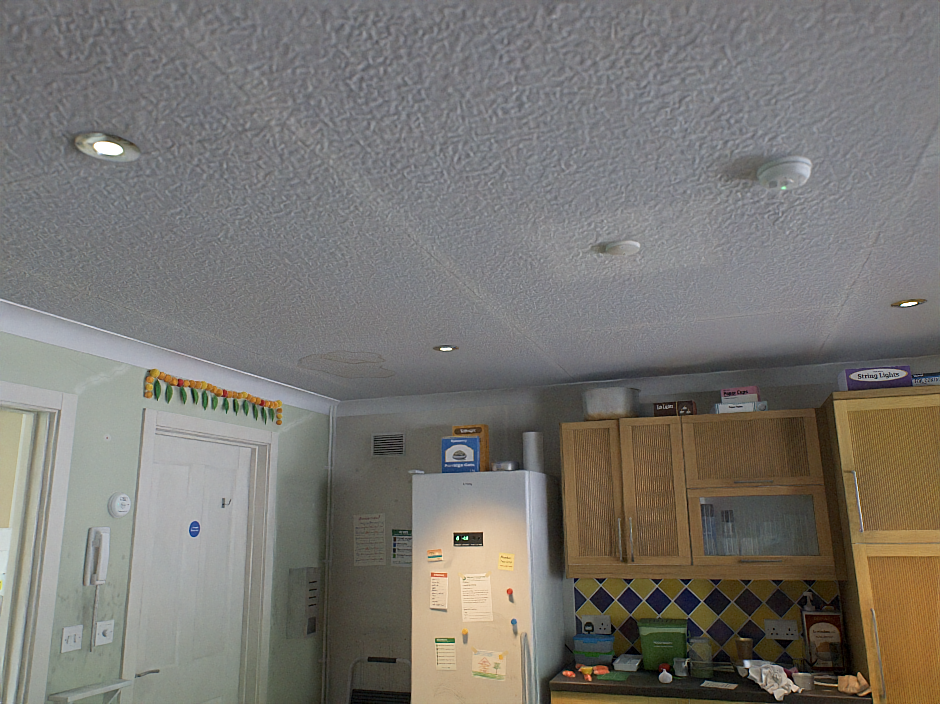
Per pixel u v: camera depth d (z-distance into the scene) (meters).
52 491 2.635
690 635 3.598
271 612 3.827
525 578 3.345
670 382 3.969
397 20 1.121
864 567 2.987
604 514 3.577
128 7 1.083
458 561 3.465
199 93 1.301
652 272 2.283
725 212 1.844
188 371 3.375
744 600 3.642
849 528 3.050
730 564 3.340
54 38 1.148
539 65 1.237
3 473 3.186
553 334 3.022
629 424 3.611
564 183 1.671
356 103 1.340
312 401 4.357
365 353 3.304
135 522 2.990
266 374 3.727
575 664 3.653
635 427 3.609
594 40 1.175
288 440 4.124
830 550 3.221
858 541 3.014
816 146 1.523
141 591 2.985
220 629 3.585
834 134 1.476
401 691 4.119
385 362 3.495
